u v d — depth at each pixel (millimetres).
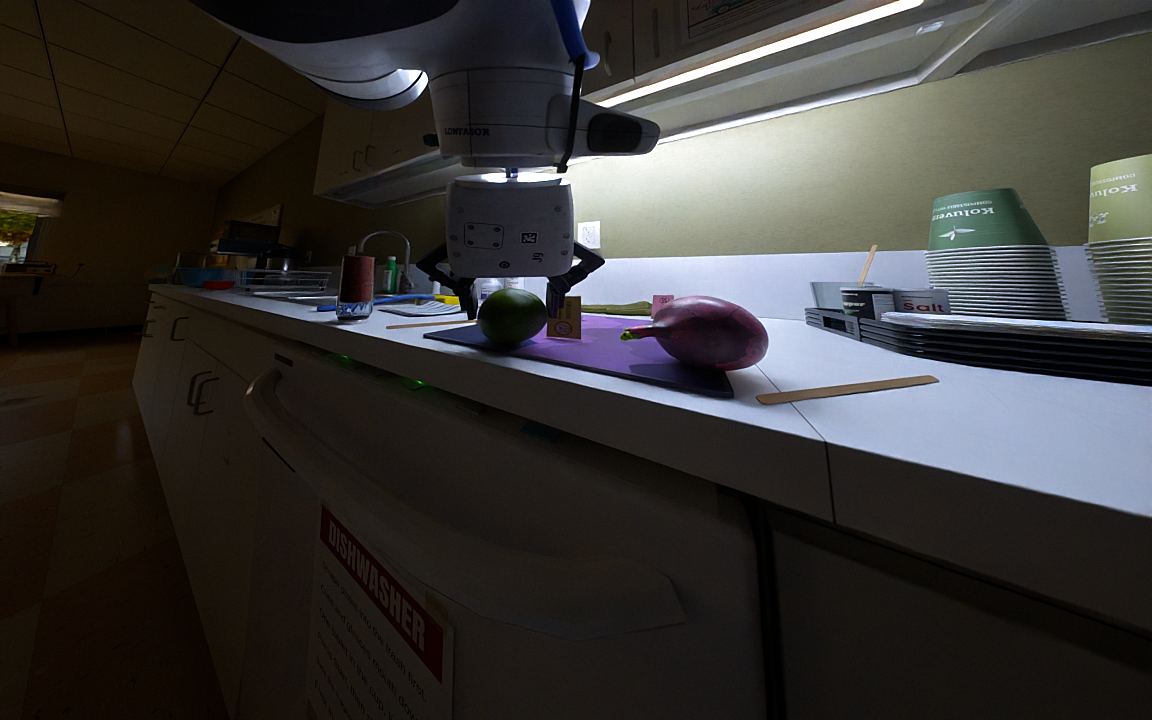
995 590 107
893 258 496
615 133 145
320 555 294
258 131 2483
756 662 110
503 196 172
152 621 574
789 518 138
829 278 536
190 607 600
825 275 540
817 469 114
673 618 116
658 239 730
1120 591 79
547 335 297
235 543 474
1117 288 320
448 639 191
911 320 296
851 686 113
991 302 344
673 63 484
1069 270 404
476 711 177
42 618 575
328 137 1294
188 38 1523
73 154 3063
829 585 120
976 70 483
